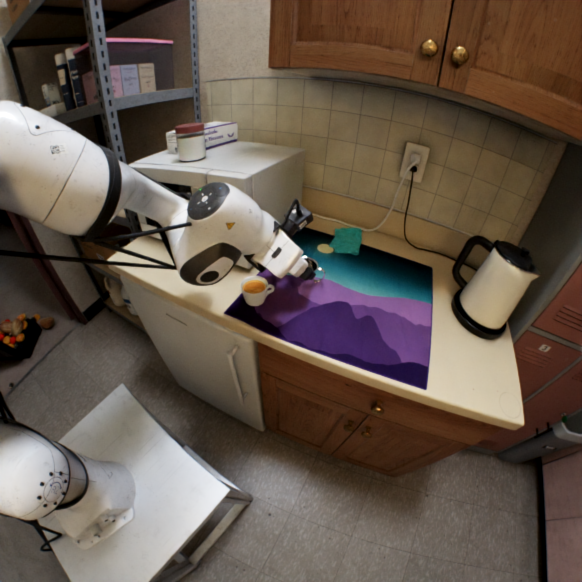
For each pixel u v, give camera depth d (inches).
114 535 13.07
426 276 28.90
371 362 20.06
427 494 36.75
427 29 11.73
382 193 32.68
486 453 40.86
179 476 18.16
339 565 28.29
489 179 24.58
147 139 43.30
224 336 25.95
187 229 14.38
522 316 22.58
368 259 30.63
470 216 28.59
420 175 27.63
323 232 34.70
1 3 16.36
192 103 34.92
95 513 12.04
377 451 31.20
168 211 16.18
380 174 31.14
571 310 17.70
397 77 15.16
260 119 32.73
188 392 52.25
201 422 47.51
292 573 27.33
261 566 28.03
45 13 16.25
